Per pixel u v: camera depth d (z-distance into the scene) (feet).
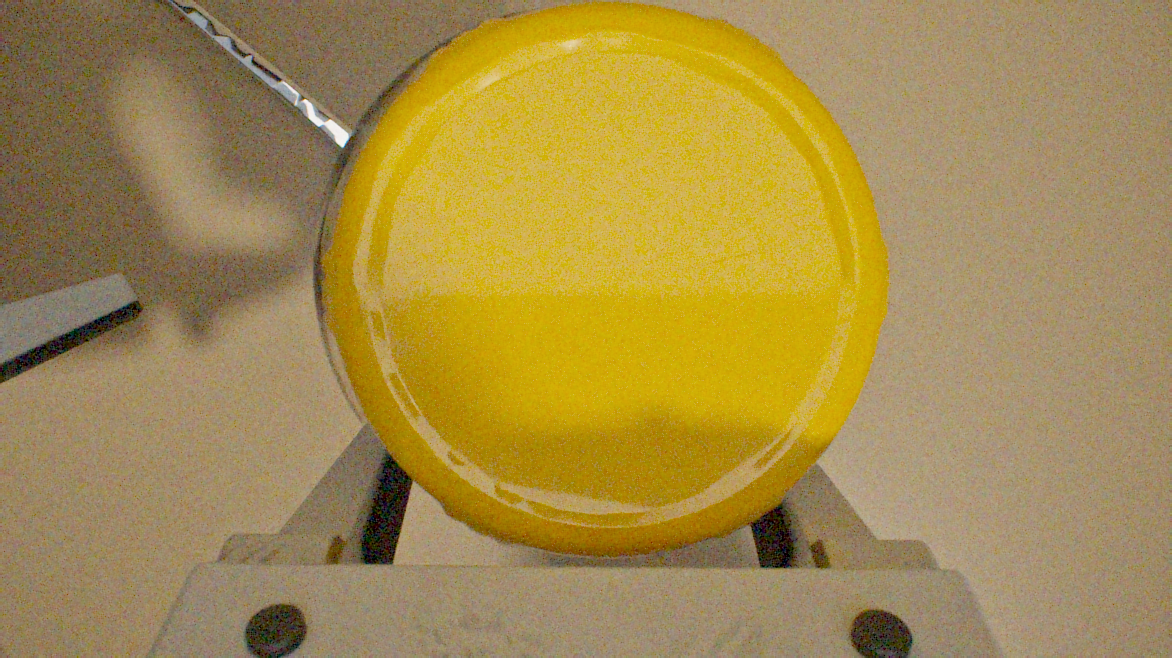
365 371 0.355
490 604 0.300
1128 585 1.066
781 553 0.431
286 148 0.970
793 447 0.367
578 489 0.366
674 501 0.369
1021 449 1.044
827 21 0.991
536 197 0.355
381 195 0.350
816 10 0.989
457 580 0.309
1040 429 1.044
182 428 0.989
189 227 0.971
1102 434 1.049
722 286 0.362
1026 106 1.011
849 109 1.000
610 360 0.362
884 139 1.005
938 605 0.301
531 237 0.357
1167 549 1.065
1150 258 1.034
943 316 1.026
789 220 0.362
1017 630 1.063
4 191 0.957
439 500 0.366
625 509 0.368
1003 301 1.028
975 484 1.045
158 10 0.951
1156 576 1.067
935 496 1.043
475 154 0.353
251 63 0.938
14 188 0.958
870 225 0.362
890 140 1.006
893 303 1.021
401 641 0.286
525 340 0.360
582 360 0.362
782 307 0.365
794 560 0.425
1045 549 1.056
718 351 0.365
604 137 0.355
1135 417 1.049
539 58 0.350
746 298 0.363
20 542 0.989
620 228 0.358
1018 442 1.043
